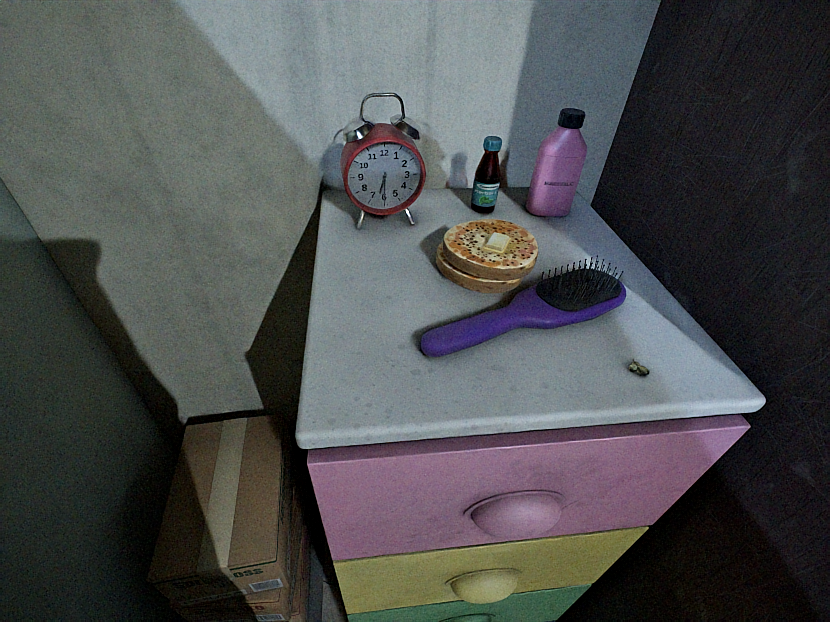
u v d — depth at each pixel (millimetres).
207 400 897
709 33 431
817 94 332
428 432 317
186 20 467
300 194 616
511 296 435
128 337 757
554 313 390
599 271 440
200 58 491
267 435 829
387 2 476
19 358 565
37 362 596
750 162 392
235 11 466
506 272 411
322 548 1091
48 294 622
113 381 768
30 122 515
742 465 417
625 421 339
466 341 363
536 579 588
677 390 348
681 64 470
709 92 434
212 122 538
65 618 625
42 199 578
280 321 774
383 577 507
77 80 492
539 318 386
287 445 883
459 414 322
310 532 1106
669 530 526
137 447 836
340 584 506
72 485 652
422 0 479
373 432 311
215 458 788
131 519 803
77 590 652
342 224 534
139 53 482
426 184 628
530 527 386
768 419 387
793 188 354
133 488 815
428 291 436
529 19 503
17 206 574
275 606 778
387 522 403
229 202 611
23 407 568
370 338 381
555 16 504
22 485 560
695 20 448
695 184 459
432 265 472
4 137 522
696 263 462
